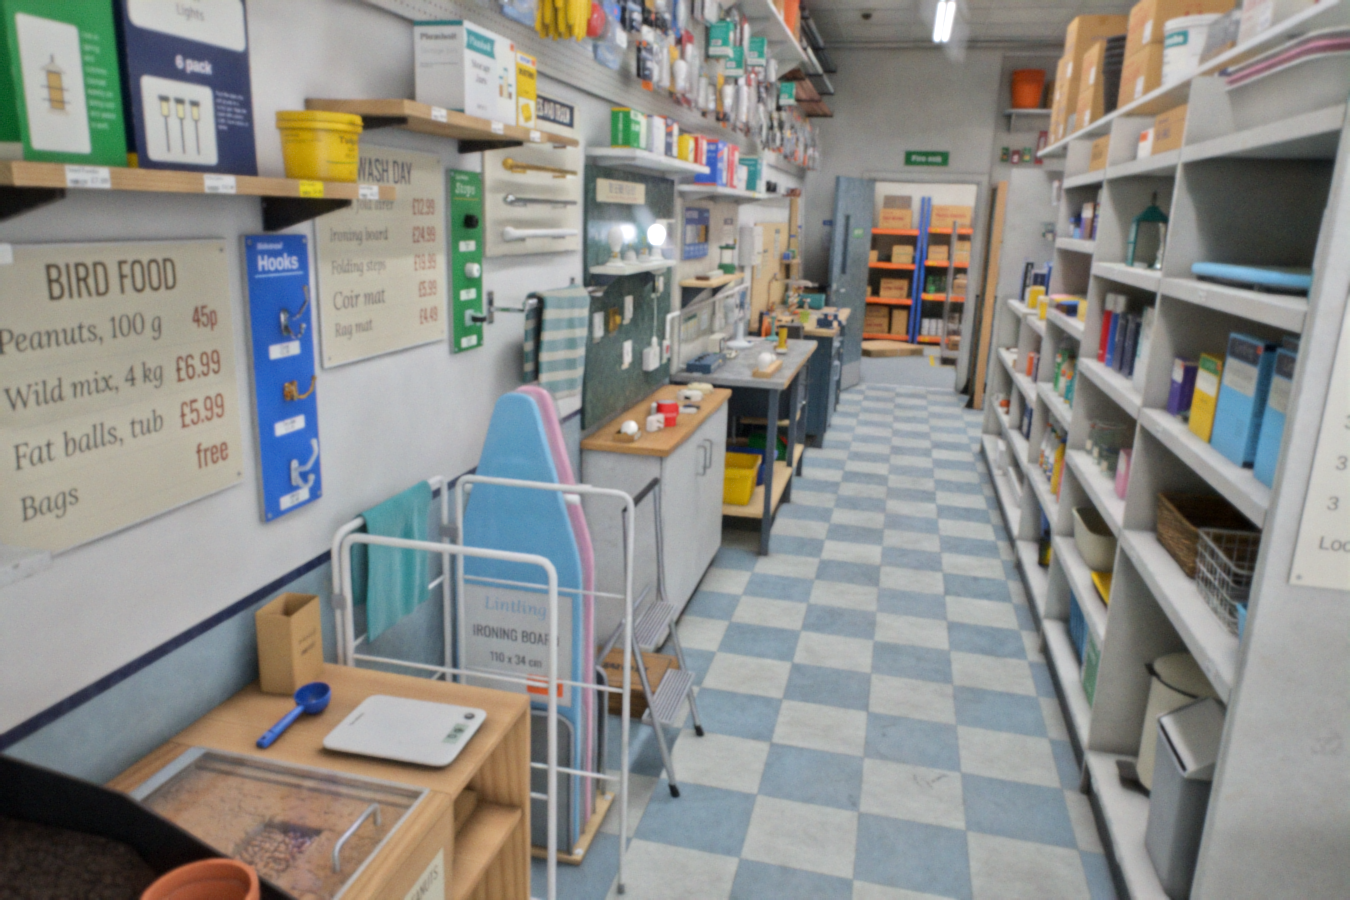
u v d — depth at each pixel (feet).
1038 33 27.012
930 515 18.320
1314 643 5.514
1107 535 11.853
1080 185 14.108
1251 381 6.392
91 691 4.508
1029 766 9.942
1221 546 7.455
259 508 5.590
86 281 4.236
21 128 3.216
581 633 7.834
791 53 19.841
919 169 30.579
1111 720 9.255
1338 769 5.646
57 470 4.179
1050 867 8.388
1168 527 8.165
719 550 15.999
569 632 7.794
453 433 7.991
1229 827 5.882
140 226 4.539
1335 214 5.001
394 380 6.971
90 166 3.457
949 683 11.670
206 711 5.309
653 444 11.233
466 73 6.306
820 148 31.146
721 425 14.539
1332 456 5.252
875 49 30.066
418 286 7.134
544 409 7.730
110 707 4.631
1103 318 11.220
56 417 4.149
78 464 4.284
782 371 16.032
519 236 8.430
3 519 3.944
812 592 14.349
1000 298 22.513
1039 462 14.837
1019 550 15.079
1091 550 10.960
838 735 10.406
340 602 6.049
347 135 5.136
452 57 6.277
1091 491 10.241
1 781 3.568
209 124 4.123
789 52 19.728
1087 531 10.934
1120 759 9.226
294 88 5.557
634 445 11.153
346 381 6.363
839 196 28.270
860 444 23.892
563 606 7.751
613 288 11.793
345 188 5.019
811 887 8.030
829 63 28.040
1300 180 7.835
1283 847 5.832
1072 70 17.987
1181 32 10.935
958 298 42.526
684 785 9.396
